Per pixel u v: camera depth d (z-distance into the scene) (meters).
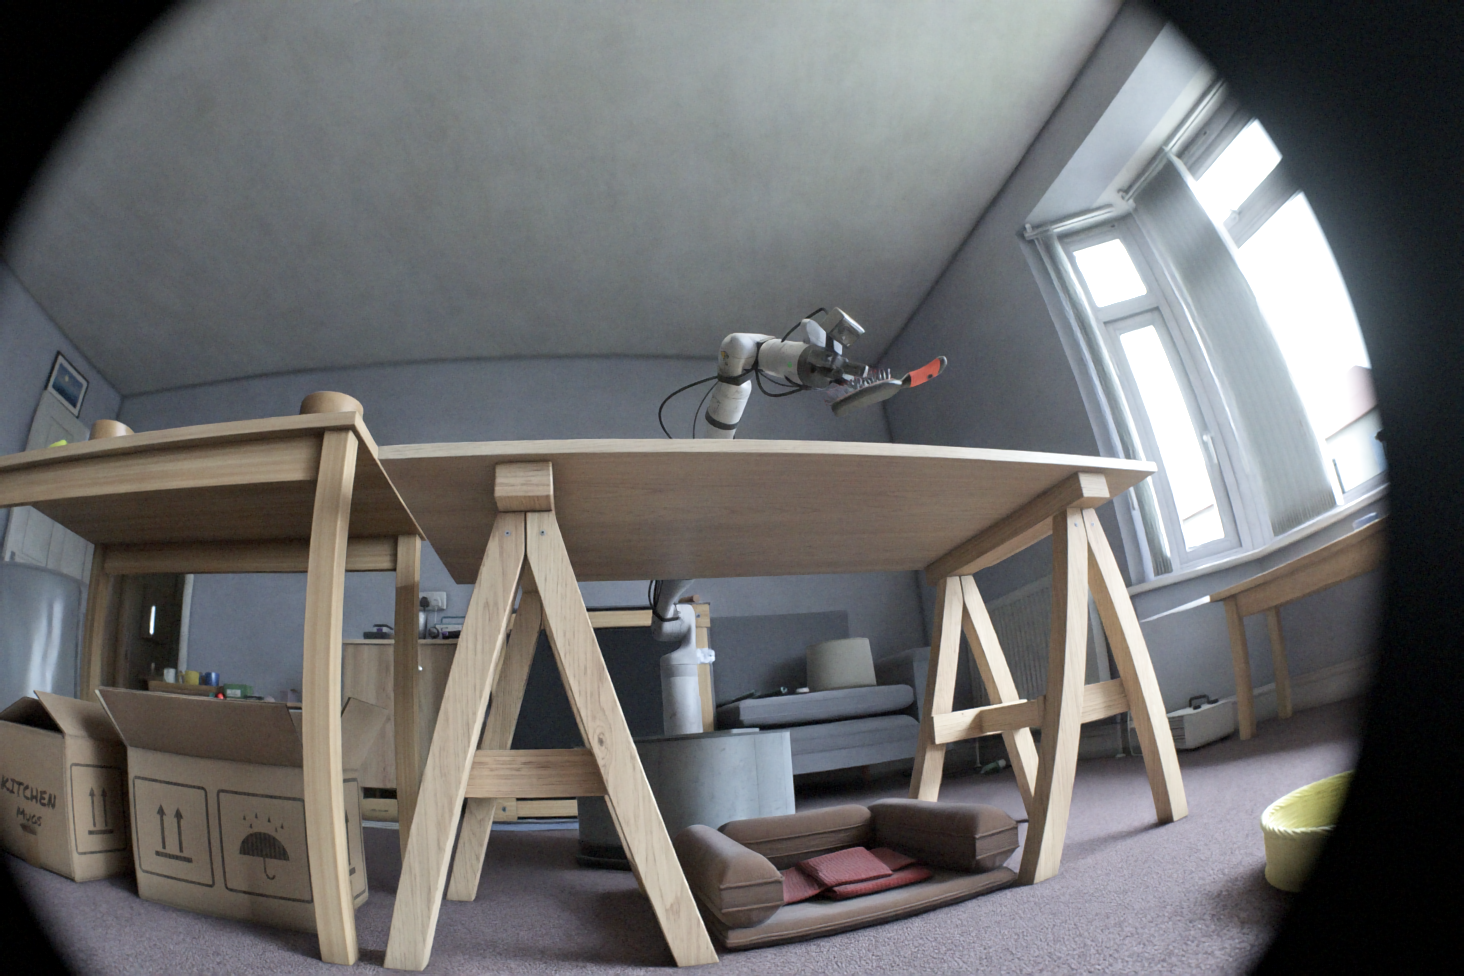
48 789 0.625
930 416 3.309
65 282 2.105
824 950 0.666
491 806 1.076
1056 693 0.843
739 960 0.670
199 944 0.540
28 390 2.198
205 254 2.336
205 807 0.719
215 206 2.080
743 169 2.389
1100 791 1.299
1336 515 1.159
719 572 1.335
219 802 0.728
